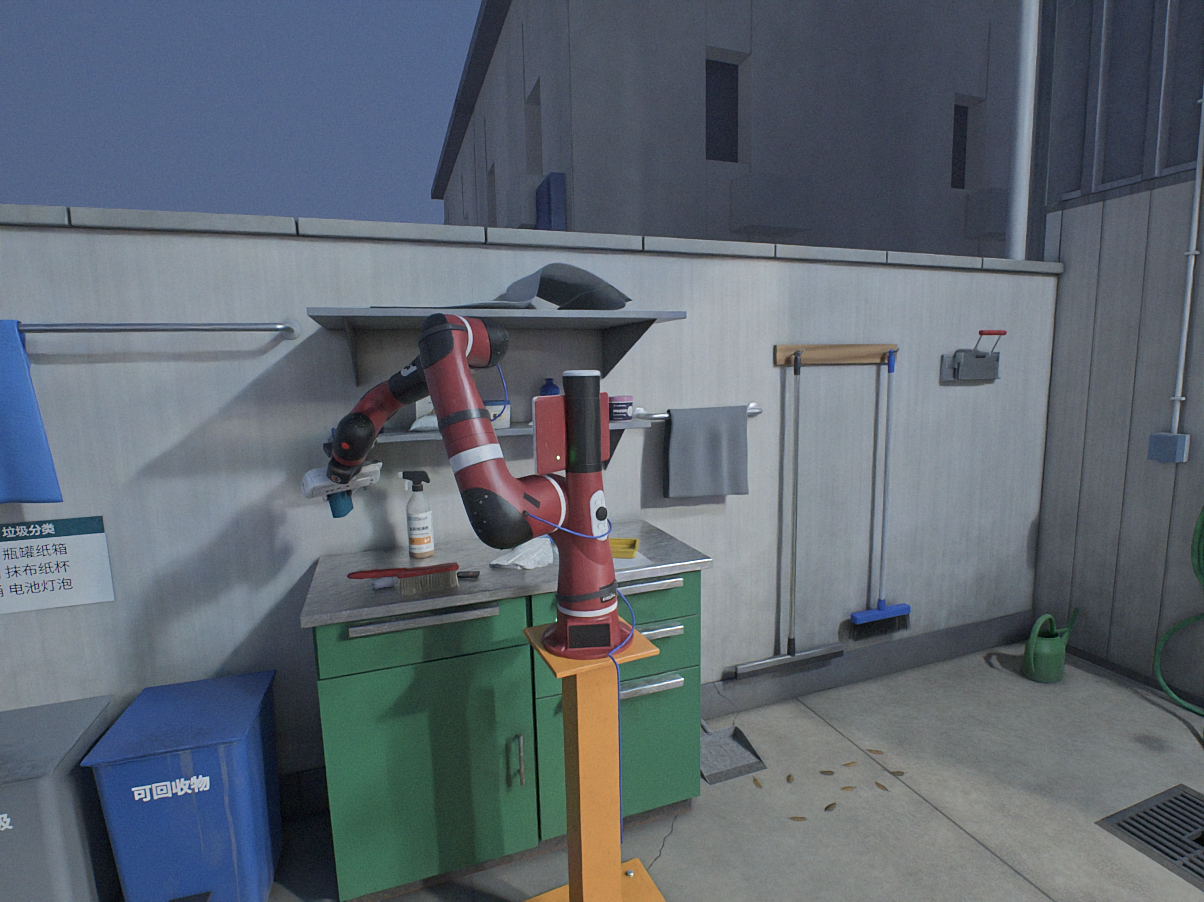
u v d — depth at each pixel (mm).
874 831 1910
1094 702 2589
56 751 1454
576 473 1296
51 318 1642
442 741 1640
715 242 2270
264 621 1922
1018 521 3078
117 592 1774
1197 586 2511
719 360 2370
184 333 1755
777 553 2579
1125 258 2684
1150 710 2514
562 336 2144
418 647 1587
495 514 1187
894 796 2063
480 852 1718
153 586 1804
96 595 1754
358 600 1560
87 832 1553
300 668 1977
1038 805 1997
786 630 2646
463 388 1221
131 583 1784
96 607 1760
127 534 1766
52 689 1746
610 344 2120
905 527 2813
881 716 2536
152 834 1489
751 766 2233
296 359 1864
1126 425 2726
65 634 1741
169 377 1755
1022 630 3176
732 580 2517
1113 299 2741
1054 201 2954
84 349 1677
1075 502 2958
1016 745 2316
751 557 2535
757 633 2594
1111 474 2798
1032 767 2187
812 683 2719
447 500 2075
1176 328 2524
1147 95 2547
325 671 1514
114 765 1438
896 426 2720
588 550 1310
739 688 2582
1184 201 2465
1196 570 2419
